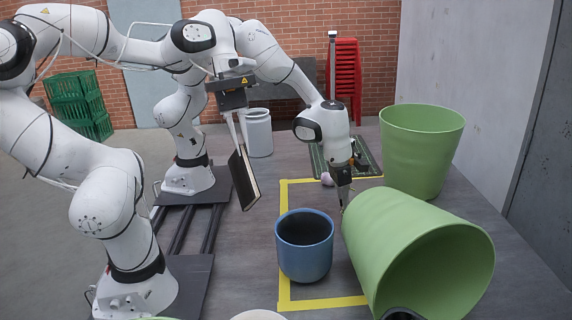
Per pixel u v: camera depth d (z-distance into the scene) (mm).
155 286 743
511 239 941
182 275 866
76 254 2138
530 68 1012
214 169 1414
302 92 1038
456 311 708
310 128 936
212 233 1032
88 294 1815
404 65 2322
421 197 1150
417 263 857
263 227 1093
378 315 689
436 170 1080
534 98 1005
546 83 943
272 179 1378
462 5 1429
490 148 1293
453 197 1170
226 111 826
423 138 1010
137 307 738
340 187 1019
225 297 836
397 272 866
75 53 635
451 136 1008
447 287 759
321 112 909
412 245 899
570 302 709
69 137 590
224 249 1005
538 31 952
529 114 1036
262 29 911
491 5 1200
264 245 1012
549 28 901
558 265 906
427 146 1023
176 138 1162
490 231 985
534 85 999
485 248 669
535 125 1011
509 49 1118
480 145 1371
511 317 703
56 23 579
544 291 753
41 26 567
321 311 780
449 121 1181
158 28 3748
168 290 779
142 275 708
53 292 1827
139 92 4117
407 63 2255
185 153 1193
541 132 983
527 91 1038
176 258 927
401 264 883
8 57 492
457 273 753
